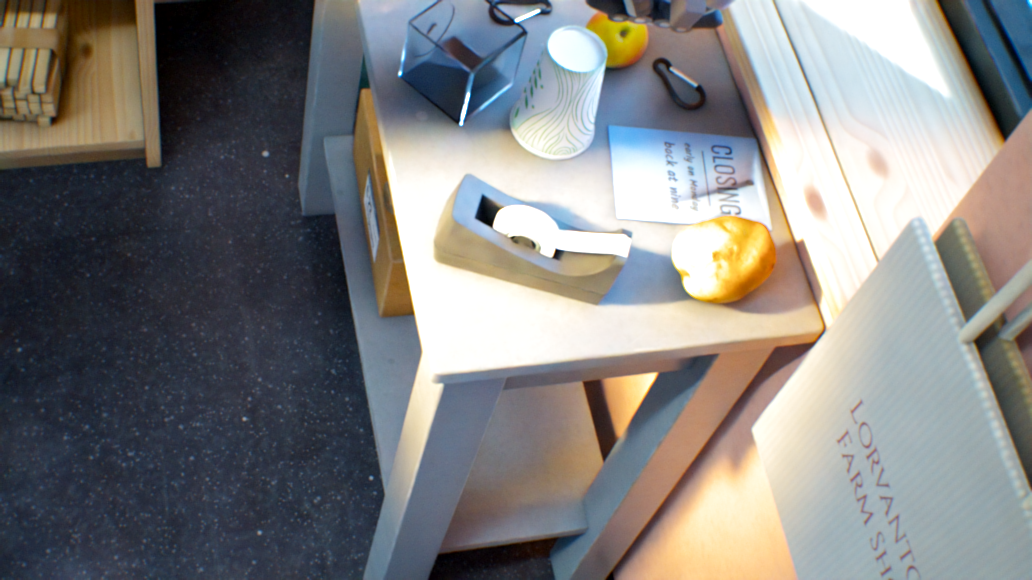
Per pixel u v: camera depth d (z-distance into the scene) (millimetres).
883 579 975
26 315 1904
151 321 1934
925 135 1181
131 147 2020
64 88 2035
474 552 1835
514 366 1124
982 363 893
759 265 1143
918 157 1166
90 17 2114
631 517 1597
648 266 1196
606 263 1123
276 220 2057
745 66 1199
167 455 1832
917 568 927
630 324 1162
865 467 991
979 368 847
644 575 1726
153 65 1865
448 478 1368
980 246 957
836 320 1019
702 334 1169
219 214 2046
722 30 1355
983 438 838
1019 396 854
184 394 1884
